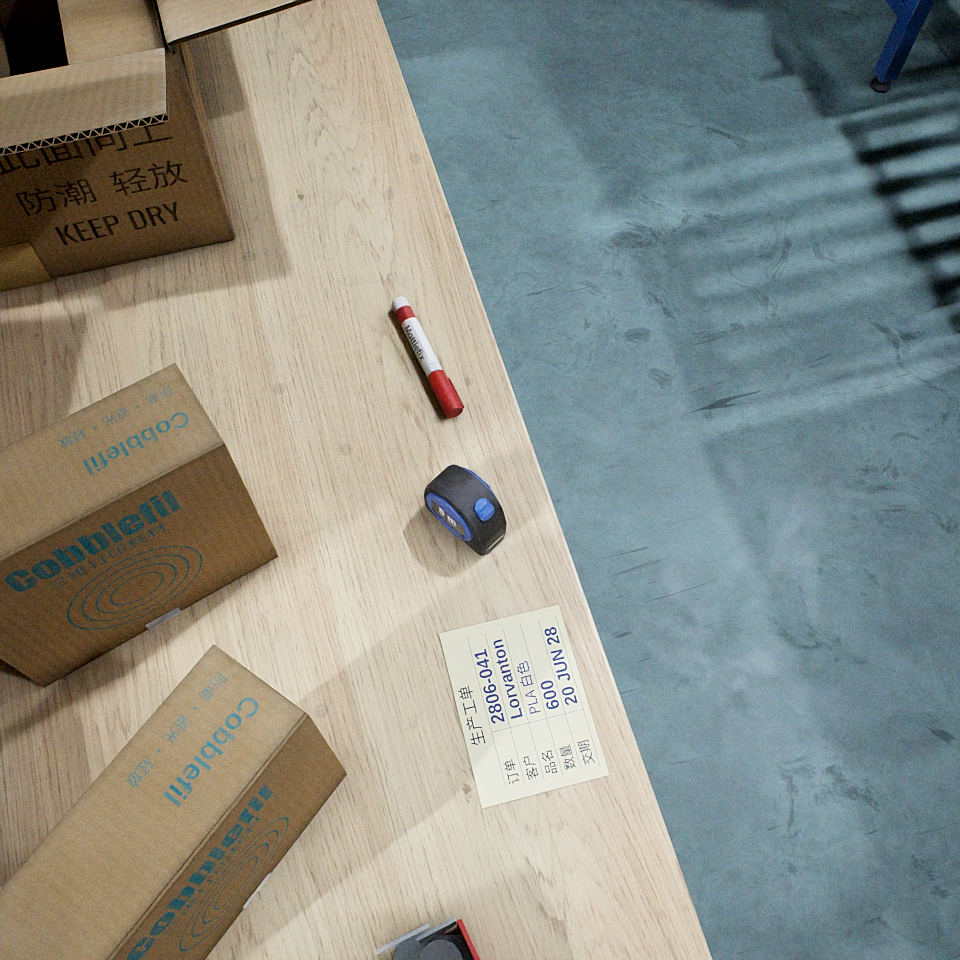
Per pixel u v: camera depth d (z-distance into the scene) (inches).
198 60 44.75
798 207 85.22
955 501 74.55
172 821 23.78
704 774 66.18
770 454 75.75
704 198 85.37
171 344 38.85
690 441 76.04
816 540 73.04
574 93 89.76
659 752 66.69
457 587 35.17
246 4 32.28
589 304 80.78
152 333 39.03
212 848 24.23
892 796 65.90
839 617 70.73
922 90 90.89
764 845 64.48
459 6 93.74
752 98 90.02
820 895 63.36
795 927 62.58
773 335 80.01
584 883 31.39
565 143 87.43
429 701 33.55
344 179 42.27
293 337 39.11
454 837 31.84
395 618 34.67
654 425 76.51
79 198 36.62
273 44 45.25
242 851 26.73
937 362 79.36
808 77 91.20
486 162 86.37
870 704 68.31
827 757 66.81
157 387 28.45
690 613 70.59
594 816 32.20
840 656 69.60
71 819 23.75
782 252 83.29
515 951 30.56
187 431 27.91
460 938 30.60
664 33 92.98
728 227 84.20
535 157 86.72
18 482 27.18
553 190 85.33
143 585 31.56
